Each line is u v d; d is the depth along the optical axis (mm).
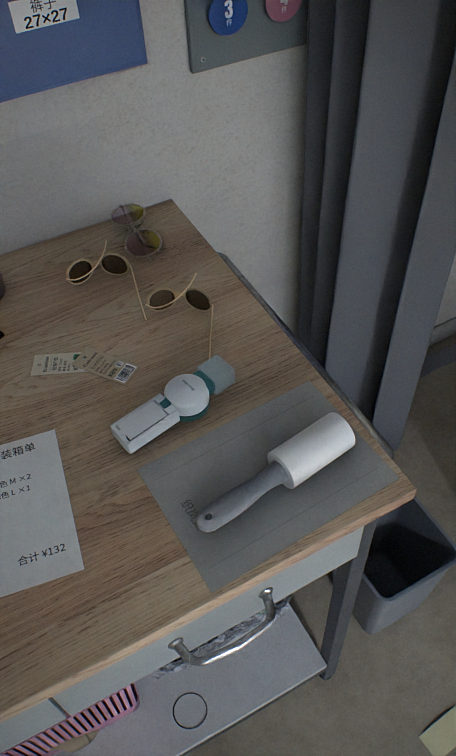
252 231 1369
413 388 1504
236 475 808
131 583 721
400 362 1399
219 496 790
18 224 1091
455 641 1479
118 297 1031
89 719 1165
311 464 771
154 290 974
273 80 1150
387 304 1345
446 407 1921
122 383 912
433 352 2066
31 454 837
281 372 919
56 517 777
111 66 948
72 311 1012
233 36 1041
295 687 1328
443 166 1042
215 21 988
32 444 848
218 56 1052
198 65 1045
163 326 986
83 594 714
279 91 1171
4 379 923
